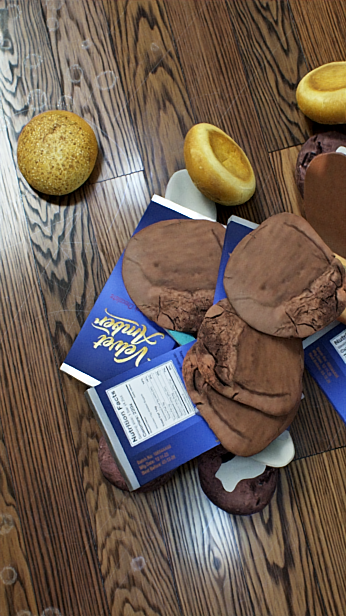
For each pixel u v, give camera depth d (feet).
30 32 2.666
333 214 2.414
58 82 2.627
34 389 2.425
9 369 2.439
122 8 2.675
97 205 2.538
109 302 2.386
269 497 2.297
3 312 2.476
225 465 2.290
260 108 2.589
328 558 2.303
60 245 2.514
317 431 2.376
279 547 2.313
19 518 2.349
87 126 2.519
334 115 2.408
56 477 2.370
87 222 2.527
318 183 2.403
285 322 2.237
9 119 2.605
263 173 2.544
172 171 2.554
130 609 2.290
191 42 2.643
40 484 2.367
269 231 2.285
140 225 2.441
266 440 2.203
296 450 2.367
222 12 2.662
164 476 2.300
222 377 2.146
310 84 2.468
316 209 2.444
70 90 2.620
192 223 2.375
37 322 2.466
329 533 2.317
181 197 2.504
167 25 2.658
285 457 2.246
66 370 2.347
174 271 2.326
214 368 2.152
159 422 2.141
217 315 2.211
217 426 2.153
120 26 2.662
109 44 2.650
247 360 2.195
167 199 2.486
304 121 2.576
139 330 2.350
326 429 2.377
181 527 2.331
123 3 2.679
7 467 2.380
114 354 2.340
